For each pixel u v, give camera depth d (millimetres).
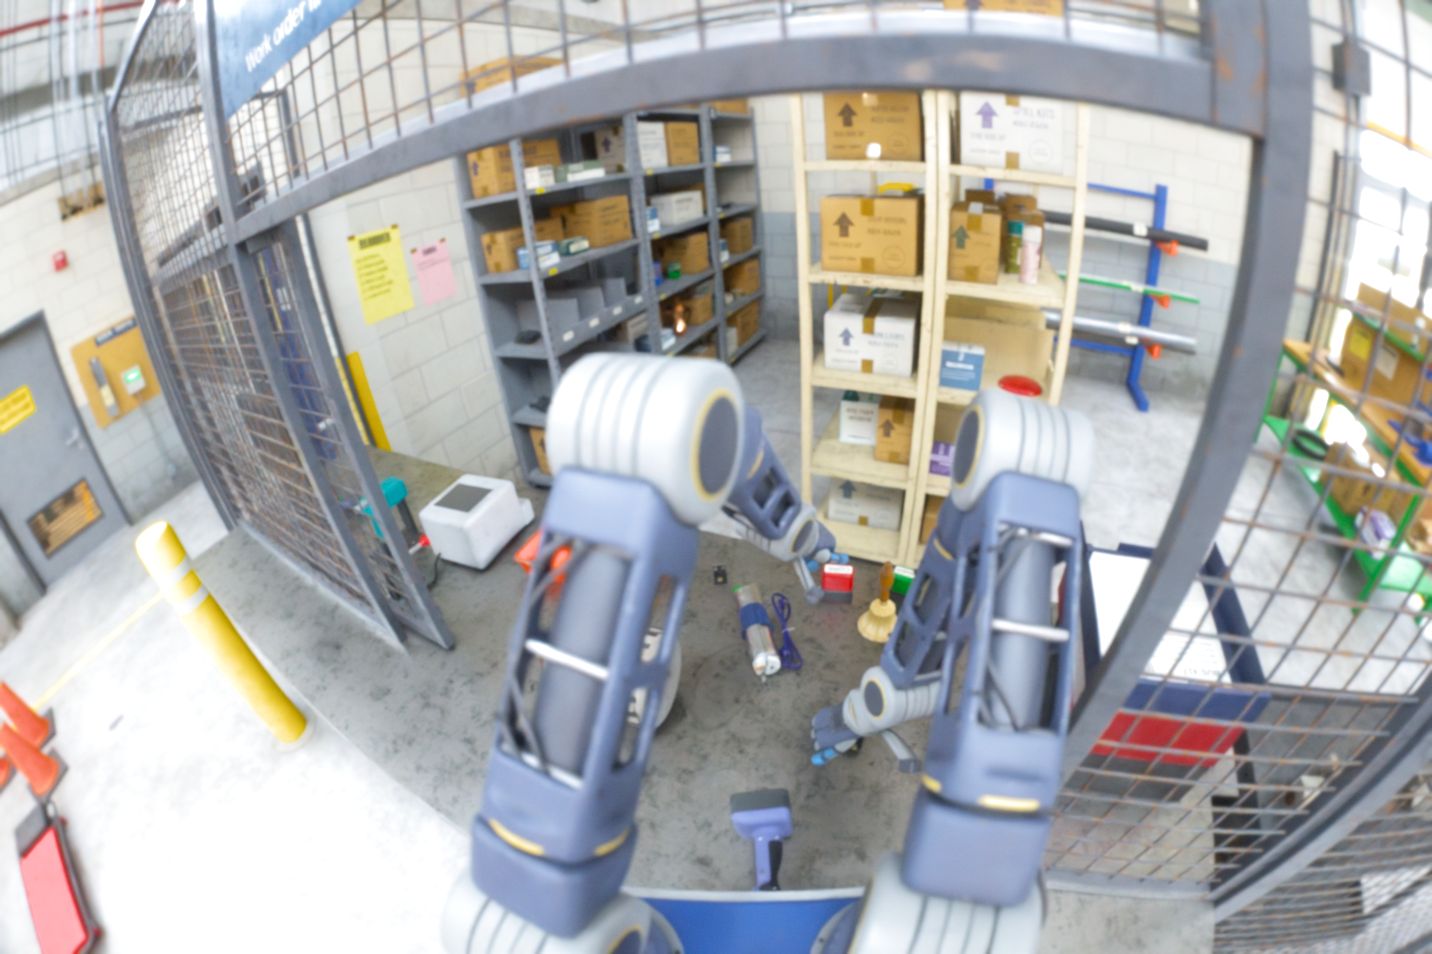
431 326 2445
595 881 262
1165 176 3013
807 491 2373
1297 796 558
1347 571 1769
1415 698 191
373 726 840
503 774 277
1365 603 209
